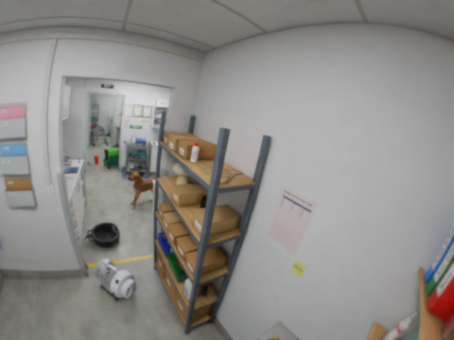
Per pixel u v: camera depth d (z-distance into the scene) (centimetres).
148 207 328.0
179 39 121.5
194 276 99.0
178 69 142.2
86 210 261.2
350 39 48.8
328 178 65.7
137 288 162.8
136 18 83.6
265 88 93.0
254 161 102.7
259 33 90.1
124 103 400.7
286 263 82.3
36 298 87.2
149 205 335.5
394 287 34.5
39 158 96.2
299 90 75.1
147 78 130.5
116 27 94.2
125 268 183.7
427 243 26.8
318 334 58.2
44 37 64.7
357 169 54.8
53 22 60.7
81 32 83.8
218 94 131.6
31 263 103.2
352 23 45.3
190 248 119.8
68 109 205.8
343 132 59.2
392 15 25.6
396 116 39.5
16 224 88.9
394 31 30.6
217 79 132.2
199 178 89.6
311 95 70.1
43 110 86.7
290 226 81.6
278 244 87.5
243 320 108.3
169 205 169.0
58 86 90.0
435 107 24.5
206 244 90.2
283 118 84.5
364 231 50.8
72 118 219.7
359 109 52.2
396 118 39.6
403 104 36.2
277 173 89.0
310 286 68.6
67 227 125.8
